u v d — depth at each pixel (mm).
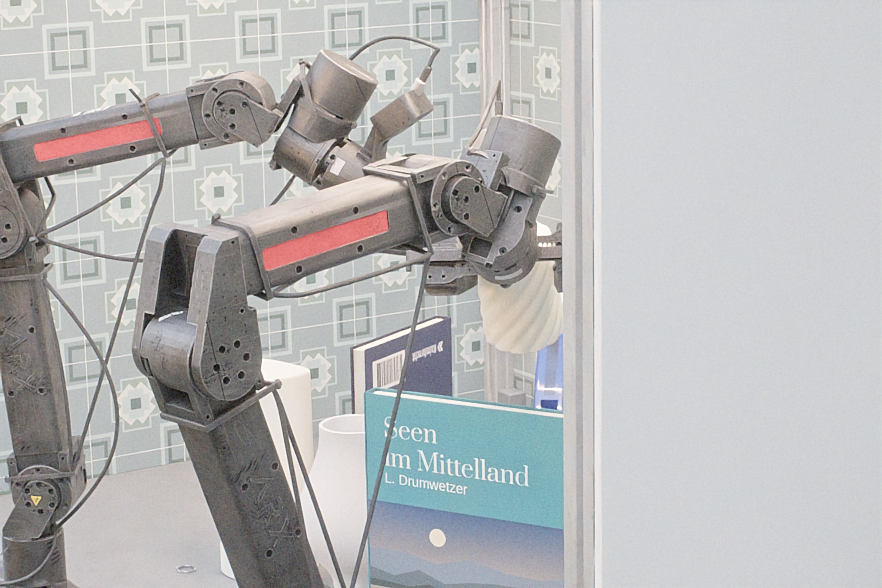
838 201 1237
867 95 1235
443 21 2782
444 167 1663
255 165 2669
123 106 1980
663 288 1177
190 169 2621
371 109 2746
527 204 1728
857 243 1251
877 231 1258
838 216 1239
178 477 2617
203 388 1521
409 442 2009
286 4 2654
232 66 2628
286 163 1980
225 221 1568
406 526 2029
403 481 2021
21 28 2472
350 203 1609
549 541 1955
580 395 1190
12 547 2072
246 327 1535
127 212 2585
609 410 1171
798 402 1247
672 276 1179
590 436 1179
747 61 1182
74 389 2587
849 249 1248
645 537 1201
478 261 1723
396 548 2040
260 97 1958
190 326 1533
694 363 1199
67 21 2501
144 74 2566
